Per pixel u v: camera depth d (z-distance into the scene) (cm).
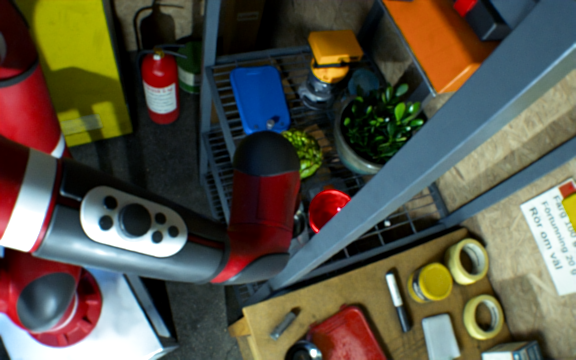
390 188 32.5
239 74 101.9
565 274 68.9
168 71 153.3
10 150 27.3
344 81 104.2
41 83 42.1
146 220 33.9
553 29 15.7
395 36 105.3
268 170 49.2
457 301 86.6
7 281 50.9
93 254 31.8
